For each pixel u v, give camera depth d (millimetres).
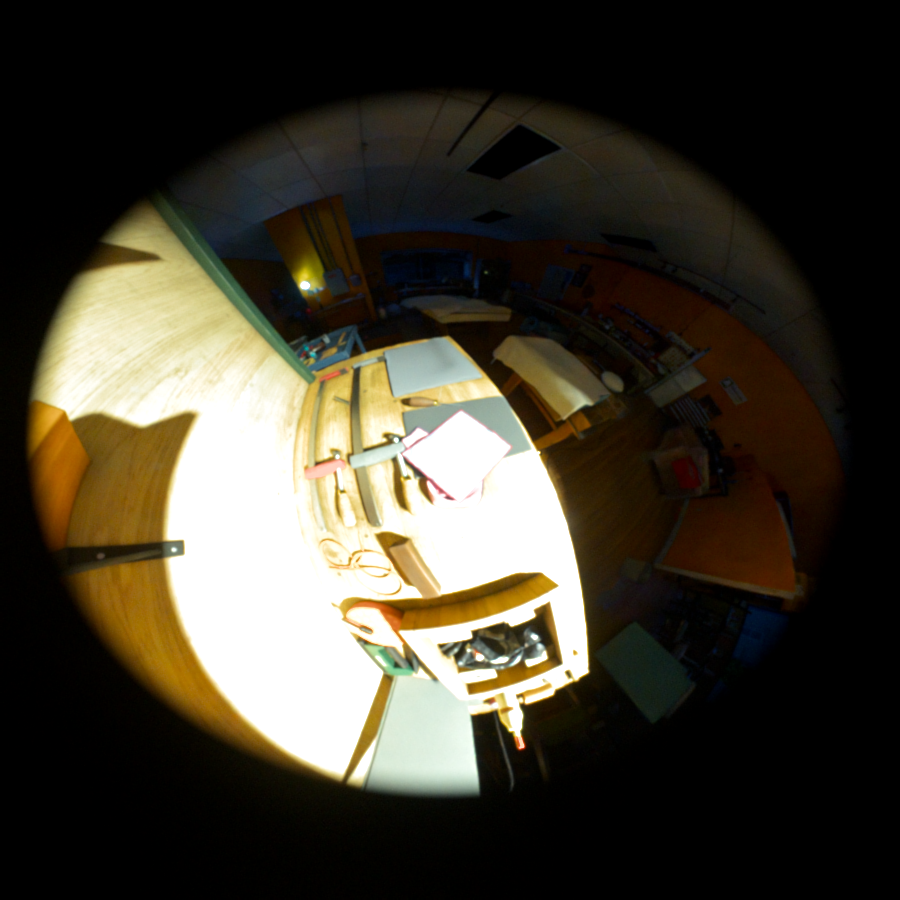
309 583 143
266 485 190
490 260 2170
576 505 953
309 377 405
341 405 374
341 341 650
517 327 2378
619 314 1417
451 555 224
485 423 340
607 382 753
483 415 349
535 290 2389
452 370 395
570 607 119
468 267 2678
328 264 748
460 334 2050
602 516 865
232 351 103
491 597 162
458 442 311
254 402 190
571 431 805
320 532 231
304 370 369
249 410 176
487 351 1804
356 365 426
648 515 730
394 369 417
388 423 344
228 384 114
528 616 114
